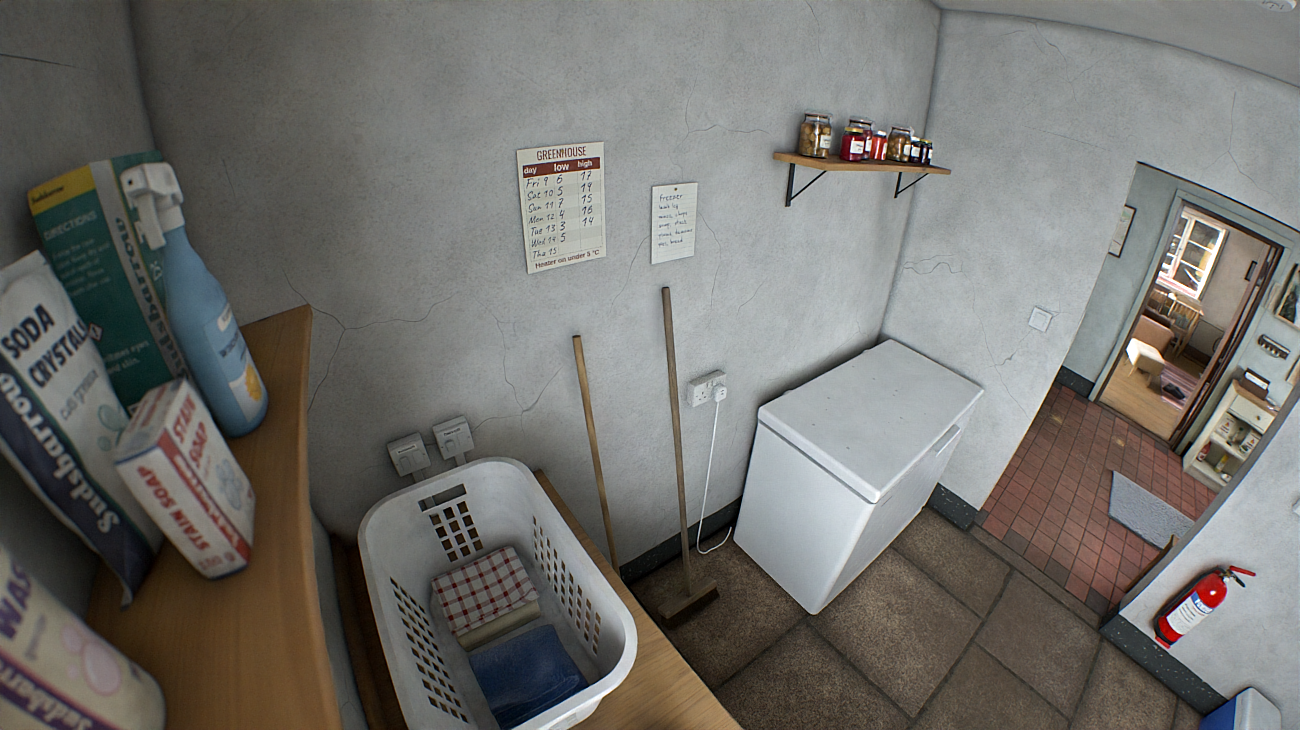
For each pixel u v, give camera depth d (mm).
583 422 1355
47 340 156
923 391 1793
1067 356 3320
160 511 188
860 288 1967
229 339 329
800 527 1698
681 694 804
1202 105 739
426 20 625
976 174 1596
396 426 991
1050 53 1122
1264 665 758
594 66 853
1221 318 3628
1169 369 3780
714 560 2104
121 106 334
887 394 1771
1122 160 1068
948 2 1263
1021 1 992
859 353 2283
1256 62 485
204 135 495
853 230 1715
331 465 928
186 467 202
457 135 775
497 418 1161
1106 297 2857
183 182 507
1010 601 1772
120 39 304
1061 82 1139
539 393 1204
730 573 2041
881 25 1244
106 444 196
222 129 511
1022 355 1681
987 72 1364
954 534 2155
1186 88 763
